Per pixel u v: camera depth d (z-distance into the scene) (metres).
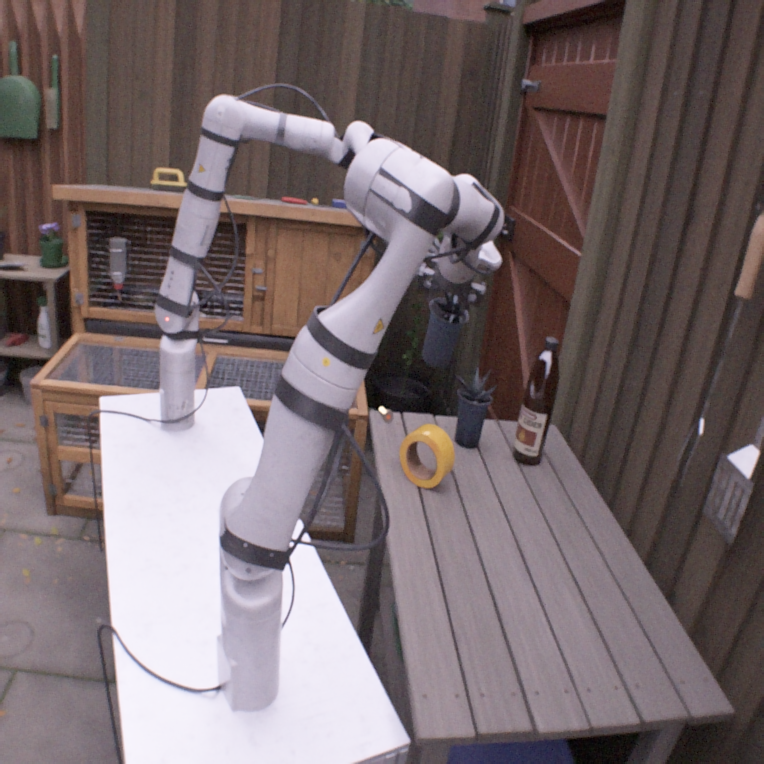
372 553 1.649
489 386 2.564
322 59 2.609
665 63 1.208
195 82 2.587
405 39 2.611
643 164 1.304
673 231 1.181
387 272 0.633
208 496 1.295
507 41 2.368
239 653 0.804
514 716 0.813
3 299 2.834
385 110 2.714
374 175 0.621
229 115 1.225
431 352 1.305
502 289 2.474
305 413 0.674
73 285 2.264
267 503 0.707
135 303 2.681
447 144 2.793
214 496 1.299
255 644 0.799
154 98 2.591
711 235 1.053
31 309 2.875
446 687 0.849
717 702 0.857
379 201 0.623
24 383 2.727
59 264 2.608
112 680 1.571
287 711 0.860
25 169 2.626
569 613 1.014
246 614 0.776
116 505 1.213
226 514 0.742
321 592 1.096
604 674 0.896
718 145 1.036
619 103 1.383
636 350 1.319
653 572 1.172
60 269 2.612
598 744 1.283
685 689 0.877
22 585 1.797
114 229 2.642
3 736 1.351
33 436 2.545
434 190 0.613
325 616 1.045
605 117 1.617
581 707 0.838
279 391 0.690
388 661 1.500
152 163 2.696
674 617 1.025
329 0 2.517
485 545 1.158
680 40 1.165
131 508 1.214
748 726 0.844
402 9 2.553
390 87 2.677
